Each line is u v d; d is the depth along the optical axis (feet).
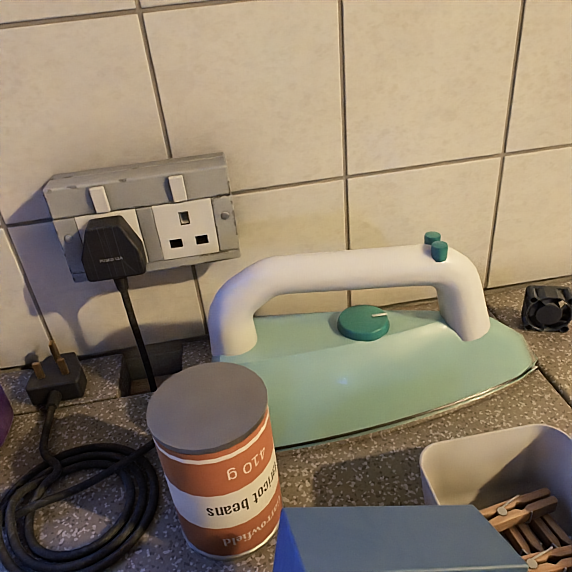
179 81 1.396
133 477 1.367
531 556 1.028
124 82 1.377
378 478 1.300
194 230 1.493
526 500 1.129
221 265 1.699
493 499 1.210
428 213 1.717
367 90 1.484
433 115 1.551
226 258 1.554
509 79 1.530
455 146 1.611
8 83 1.337
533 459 1.194
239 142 1.504
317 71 1.437
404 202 1.683
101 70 1.354
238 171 1.547
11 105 1.364
